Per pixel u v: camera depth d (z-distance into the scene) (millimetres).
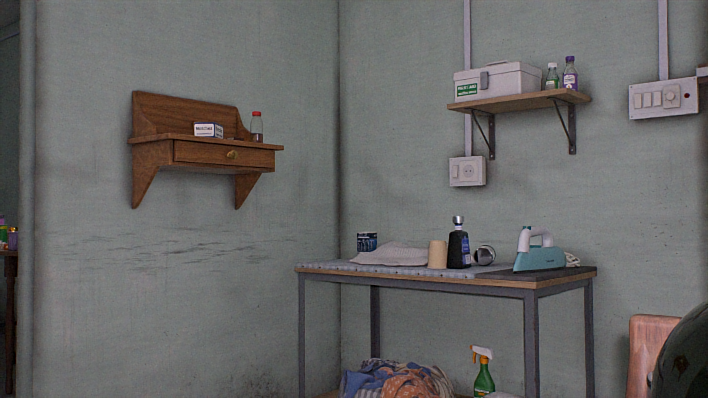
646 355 627
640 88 2118
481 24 2546
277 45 2728
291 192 2771
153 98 2247
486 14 2532
